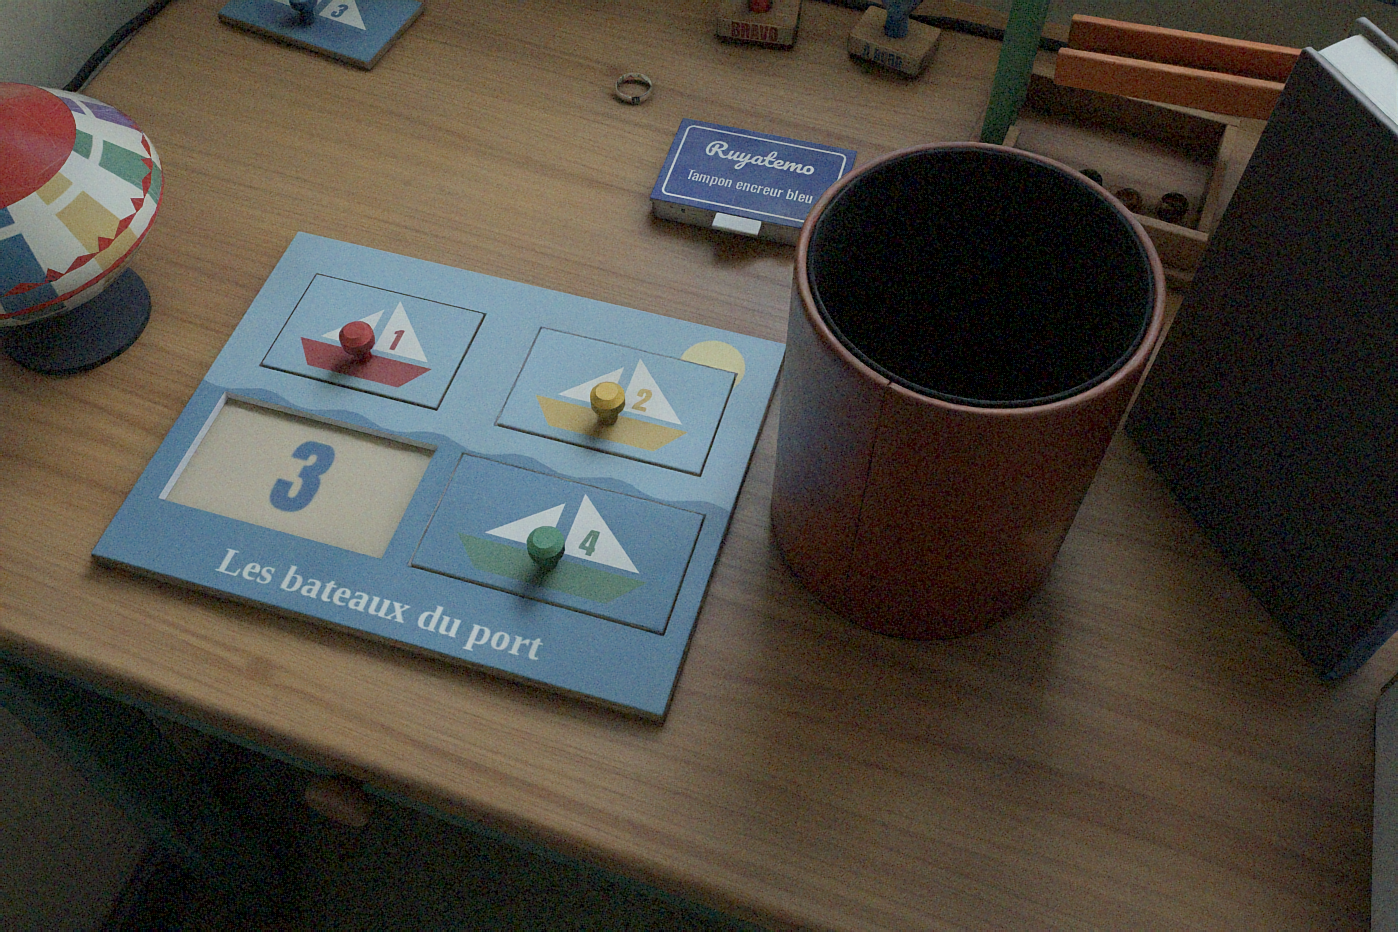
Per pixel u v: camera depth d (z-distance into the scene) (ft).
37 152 1.778
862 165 1.553
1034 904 1.592
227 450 1.950
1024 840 1.636
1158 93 2.065
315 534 1.869
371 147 2.332
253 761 3.612
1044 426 1.370
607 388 1.908
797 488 1.680
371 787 2.126
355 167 2.304
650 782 1.678
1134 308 1.499
